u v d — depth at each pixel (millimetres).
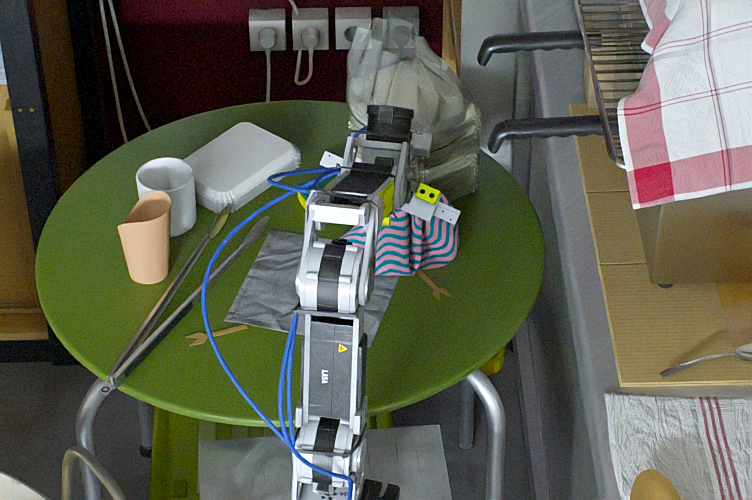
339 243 2105
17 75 3078
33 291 3502
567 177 2473
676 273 2250
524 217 2696
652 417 2107
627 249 2342
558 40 2367
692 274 2251
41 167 3202
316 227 2111
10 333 3464
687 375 2158
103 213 2707
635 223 2383
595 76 2239
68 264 2615
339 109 2915
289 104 2927
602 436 2090
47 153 3183
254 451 2393
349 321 2143
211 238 2660
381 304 2542
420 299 2552
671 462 2053
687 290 2278
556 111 2594
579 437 2381
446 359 2456
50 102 3455
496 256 2625
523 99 3164
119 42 3786
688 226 2203
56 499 3235
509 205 2718
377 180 2238
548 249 2935
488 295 2558
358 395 2145
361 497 2227
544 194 2979
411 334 2495
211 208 2712
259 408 2384
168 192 2602
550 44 2368
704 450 2067
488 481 2562
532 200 3179
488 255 2627
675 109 2089
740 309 2249
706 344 2200
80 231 2674
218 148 2782
